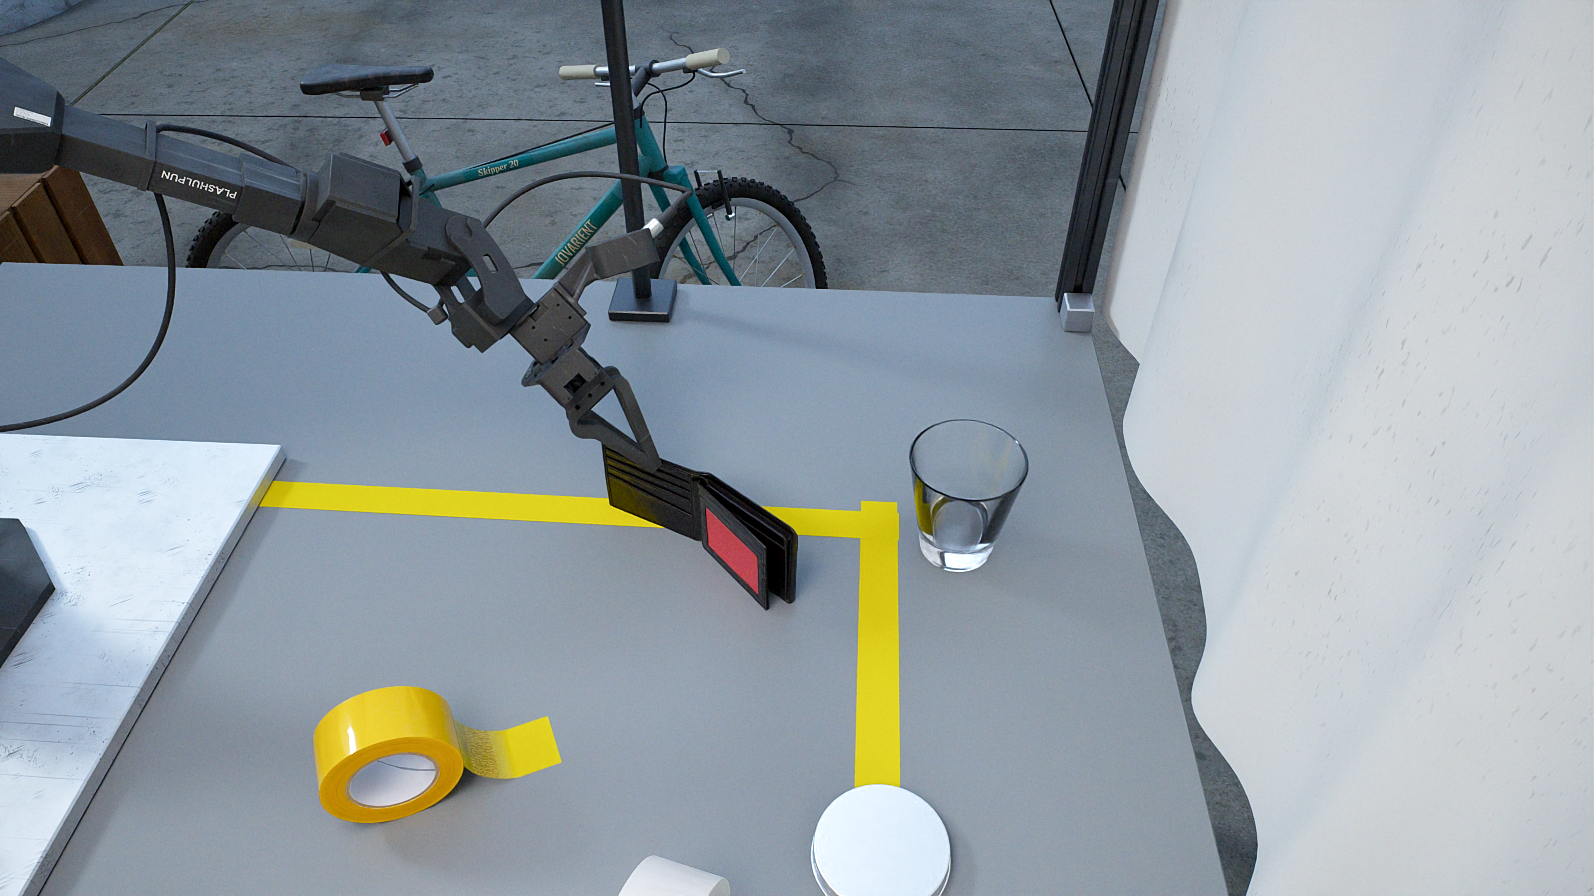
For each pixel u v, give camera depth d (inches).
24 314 41.88
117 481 34.30
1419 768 18.70
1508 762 16.96
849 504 34.80
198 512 33.35
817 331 41.58
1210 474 31.86
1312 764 23.66
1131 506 34.88
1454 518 18.90
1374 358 20.75
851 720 28.90
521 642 30.64
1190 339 31.32
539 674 29.85
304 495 34.79
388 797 26.26
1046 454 36.64
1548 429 16.02
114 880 25.35
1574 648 15.43
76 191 84.41
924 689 29.65
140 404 38.01
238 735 28.30
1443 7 20.03
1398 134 21.60
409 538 33.50
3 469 34.64
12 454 35.16
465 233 29.36
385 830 26.41
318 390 38.67
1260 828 26.43
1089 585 32.43
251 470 34.75
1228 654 27.15
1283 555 24.38
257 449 35.47
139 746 28.00
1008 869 25.89
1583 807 15.01
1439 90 19.91
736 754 28.10
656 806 26.99
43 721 27.79
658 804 27.04
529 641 30.67
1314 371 25.03
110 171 24.37
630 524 34.03
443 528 33.82
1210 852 26.24
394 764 26.98
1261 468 28.11
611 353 40.43
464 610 31.46
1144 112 37.14
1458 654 17.42
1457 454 19.03
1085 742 28.47
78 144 23.74
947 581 32.48
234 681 29.53
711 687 29.61
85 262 86.13
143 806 26.76
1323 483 22.70
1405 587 20.45
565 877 25.61
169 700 29.05
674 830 26.53
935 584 32.39
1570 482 15.00
